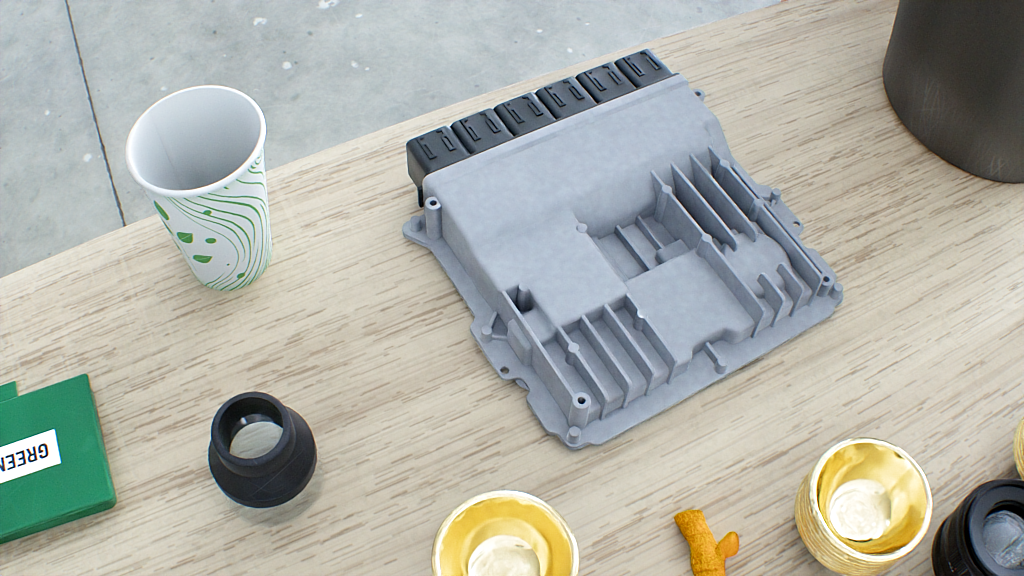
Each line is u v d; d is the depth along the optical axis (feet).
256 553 1.645
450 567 1.535
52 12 6.643
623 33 6.629
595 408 1.755
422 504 1.714
